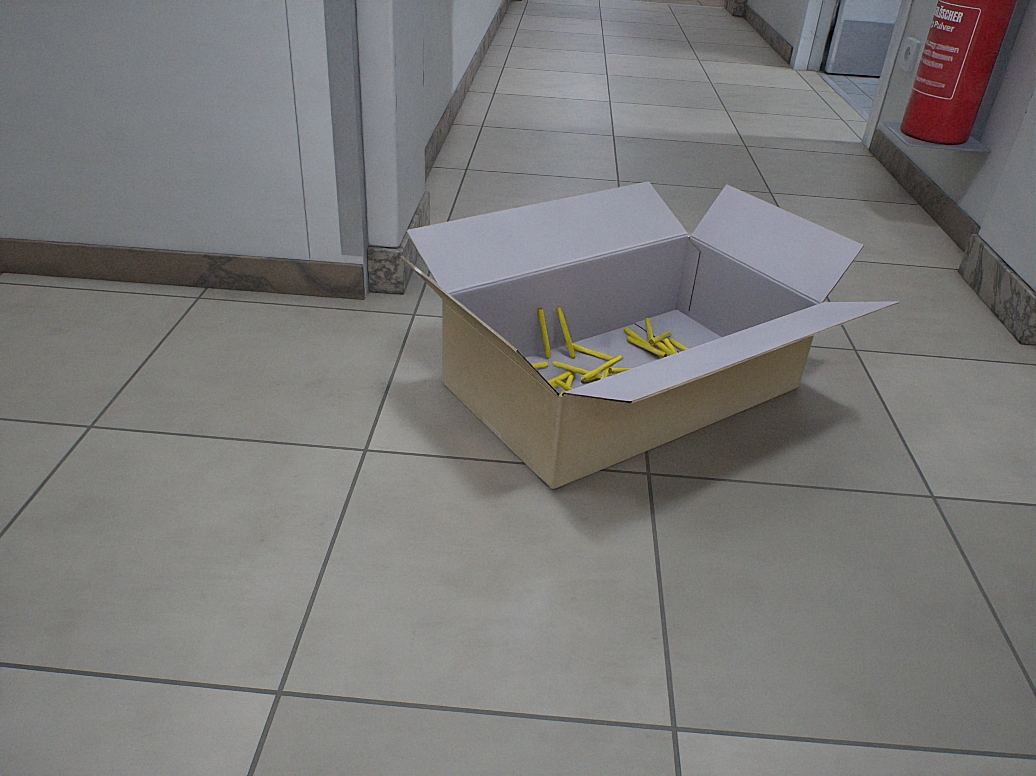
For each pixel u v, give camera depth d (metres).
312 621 0.897
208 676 0.831
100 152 1.396
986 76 1.732
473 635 0.894
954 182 1.951
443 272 1.230
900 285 1.697
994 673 0.886
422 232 1.261
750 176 2.220
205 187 1.420
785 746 0.800
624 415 1.106
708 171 2.235
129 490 1.055
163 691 0.814
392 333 1.421
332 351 1.362
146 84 1.326
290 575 0.951
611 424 1.099
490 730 0.799
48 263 1.514
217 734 0.778
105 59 1.307
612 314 1.442
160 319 1.419
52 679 0.817
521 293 1.293
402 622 0.903
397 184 1.431
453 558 0.987
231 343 1.366
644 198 1.466
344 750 0.773
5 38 1.297
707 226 1.436
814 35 3.314
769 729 0.815
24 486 1.049
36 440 1.128
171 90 1.329
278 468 1.108
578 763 0.775
